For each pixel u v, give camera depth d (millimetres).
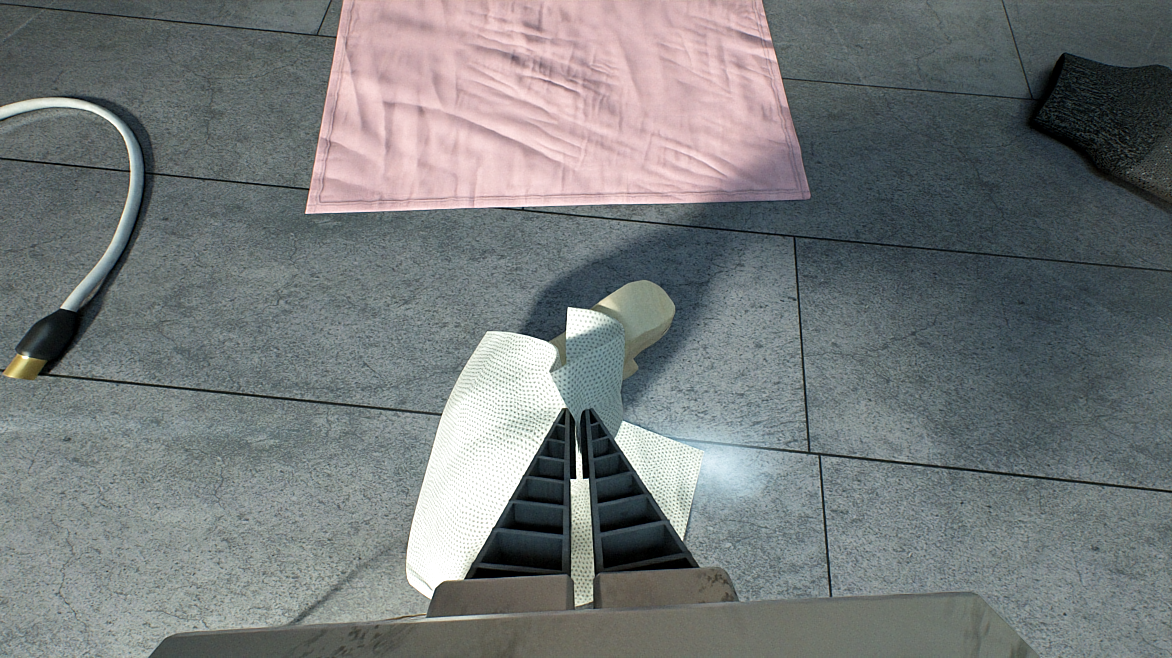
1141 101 277
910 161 282
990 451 222
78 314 237
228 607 194
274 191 265
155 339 233
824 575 202
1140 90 281
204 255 250
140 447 215
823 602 59
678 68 303
